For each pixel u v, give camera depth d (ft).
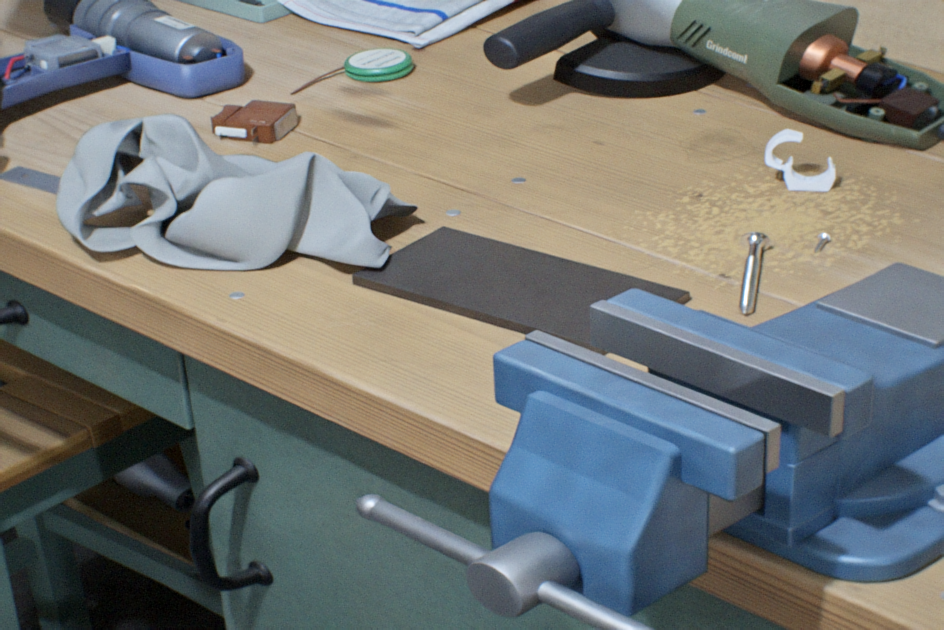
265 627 4.602
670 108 4.765
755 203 4.316
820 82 4.546
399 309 3.974
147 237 4.162
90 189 4.164
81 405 5.670
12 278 4.624
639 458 2.886
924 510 3.243
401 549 4.083
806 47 4.573
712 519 3.096
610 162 4.521
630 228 4.239
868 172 4.430
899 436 3.247
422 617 4.149
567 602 2.889
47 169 4.593
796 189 4.360
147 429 5.843
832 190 4.357
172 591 7.711
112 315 4.200
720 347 3.041
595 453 2.933
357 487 4.084
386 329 3.908
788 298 3.958
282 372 3.879
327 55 5.124
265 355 3.890
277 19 5.354
